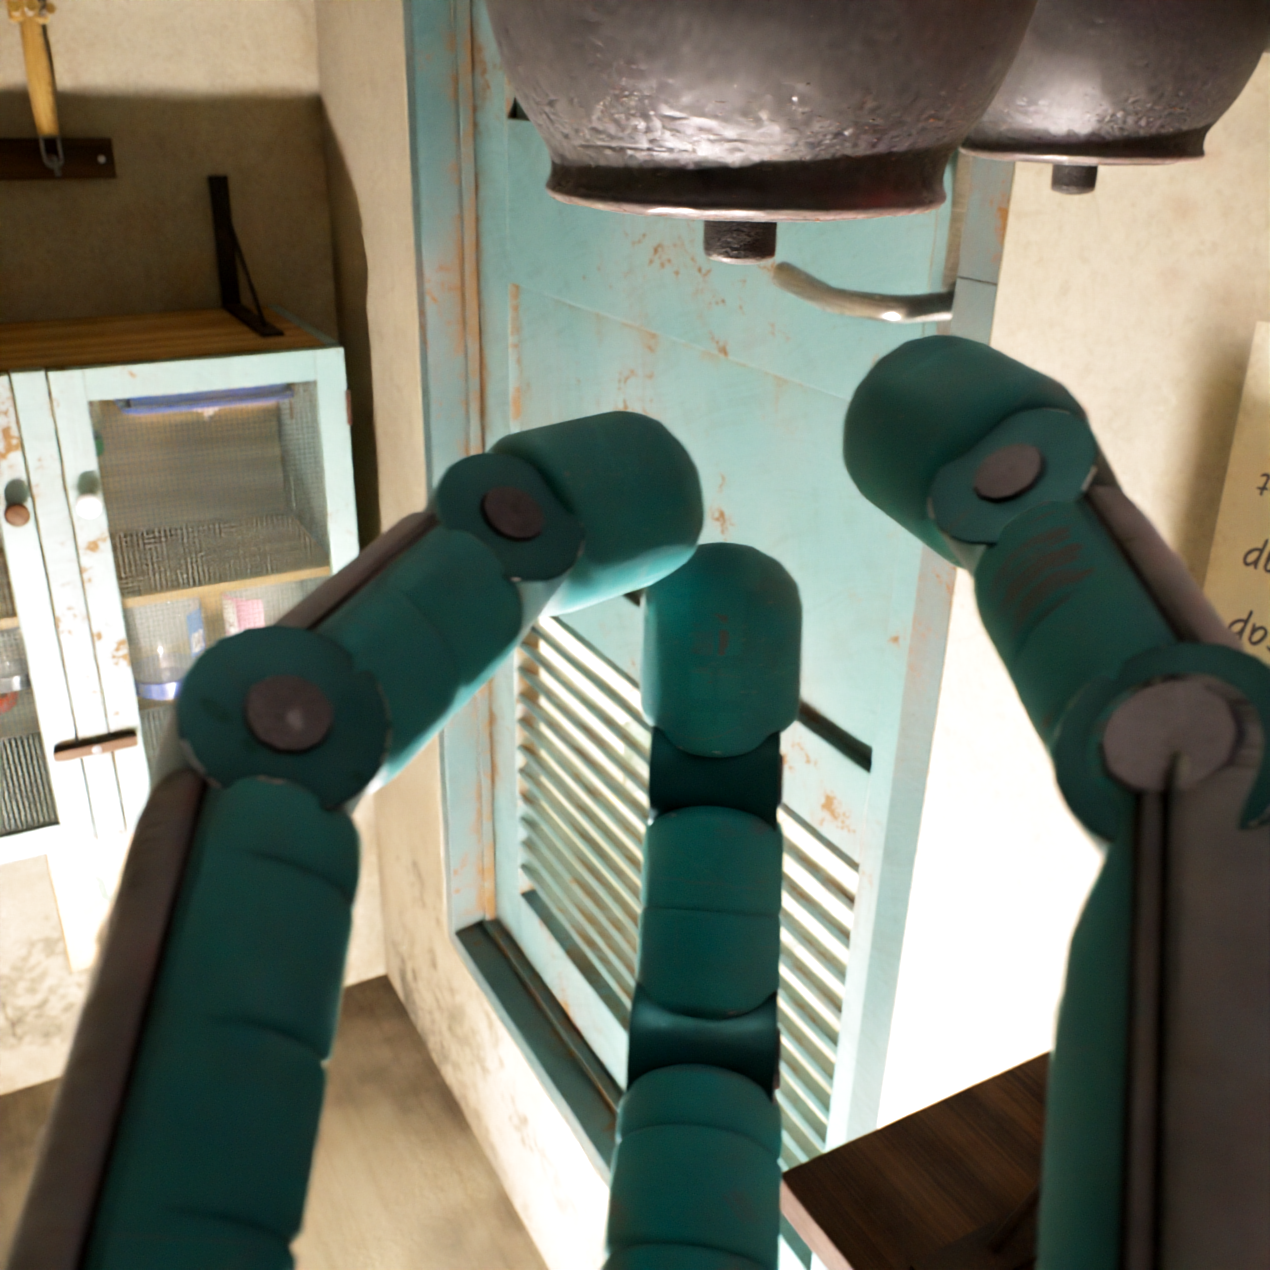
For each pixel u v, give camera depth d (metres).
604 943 1.407
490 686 1.576
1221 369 0.520
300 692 0.105
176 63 1.461
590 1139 1.383
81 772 1.421
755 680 0.154
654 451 0.139
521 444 0.135
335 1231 1.654
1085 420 0.127
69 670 1.369
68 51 1.404
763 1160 0.141
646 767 2.235
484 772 1.619
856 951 0.952
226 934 0.092
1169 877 0.085
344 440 1.422
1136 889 0.086
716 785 0.156
